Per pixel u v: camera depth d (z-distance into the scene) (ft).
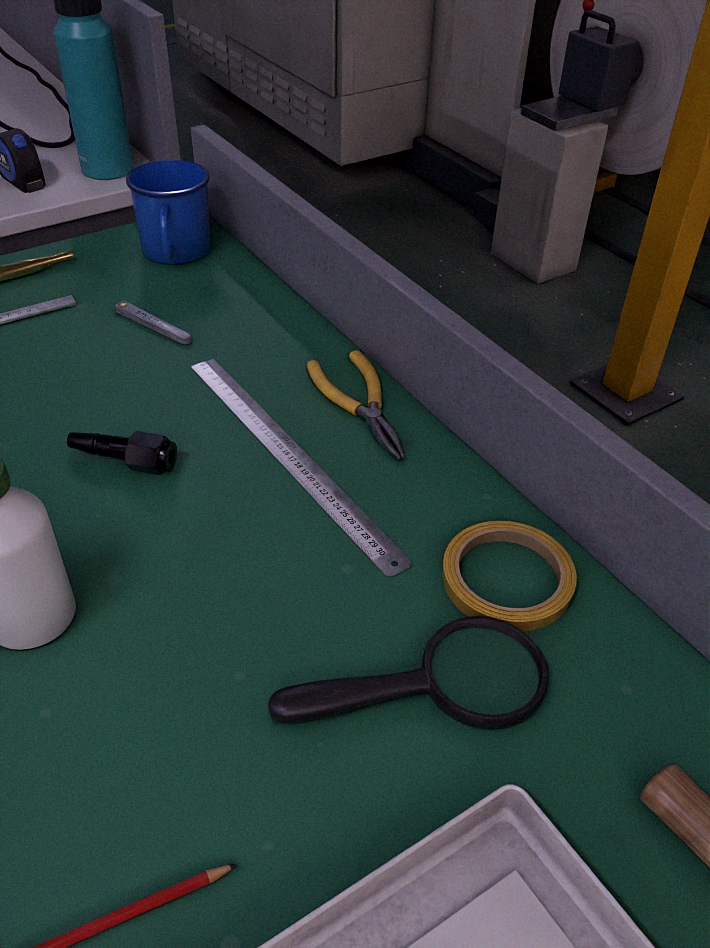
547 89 10.972
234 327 2.910
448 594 2.064
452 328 2.338
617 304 8.044
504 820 1.650
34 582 1.805
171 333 2.837
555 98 7.736
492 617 1.968
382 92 9.158
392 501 2.304
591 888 1.502
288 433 2.504
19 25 4.933
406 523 2.244
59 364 2.733
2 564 1.728
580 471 2.084
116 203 3.692
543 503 2.262
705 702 1.864
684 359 7.401
